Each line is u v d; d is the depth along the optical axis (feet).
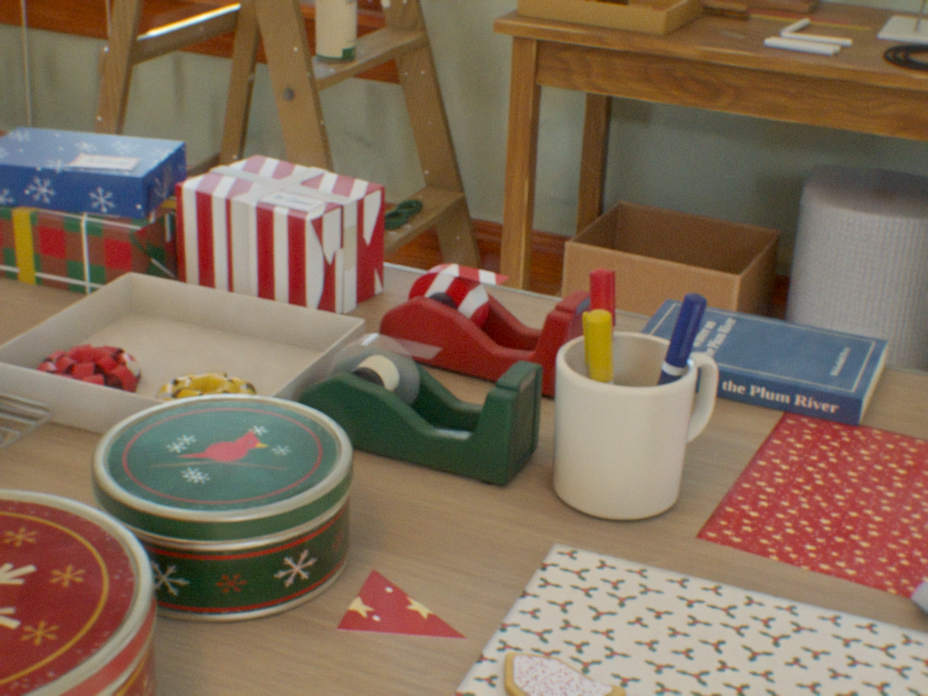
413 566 2.748
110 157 3.904
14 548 2.309
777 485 3.075
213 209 3.737
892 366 3.632
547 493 3.011
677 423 2.856
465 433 3.032
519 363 3.071
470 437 3.001
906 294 7.529
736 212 8.938
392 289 3.970
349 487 2.663
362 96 9.708
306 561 2.591
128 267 3.775
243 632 2.542
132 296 3.729
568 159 9.266
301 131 7.851
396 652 2.506
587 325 2.752
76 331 3.537
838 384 3.363
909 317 7.540
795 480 3.097
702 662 2.511
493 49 9.202
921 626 2.632
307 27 9.615
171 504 2.510
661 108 8.893
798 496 3.037
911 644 2.580
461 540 2.836
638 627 2.596
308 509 2.542
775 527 2.921
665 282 7.922
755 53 6.953
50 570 2.257
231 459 2.659
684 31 7.326
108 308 3.646
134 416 2.788
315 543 2.595
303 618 2.585
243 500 2.530
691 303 2.825
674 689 2.441
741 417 3.355
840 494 3.050
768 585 2.734
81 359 3.335
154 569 2.538
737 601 2.681
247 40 9.417
